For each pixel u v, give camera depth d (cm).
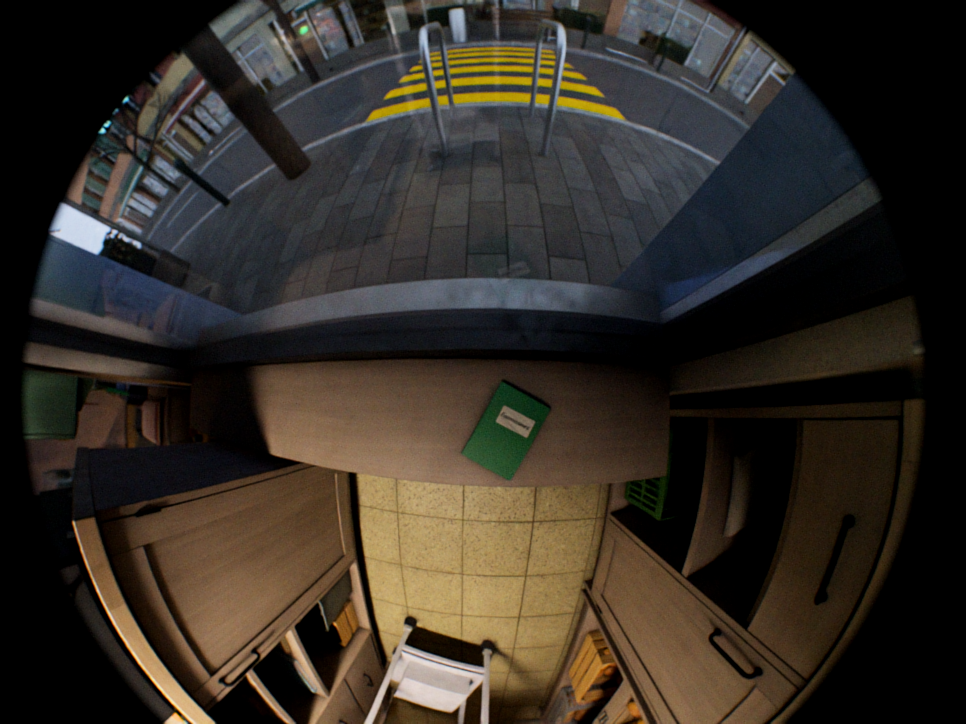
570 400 40.9
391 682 74.6
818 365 8.0
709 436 32.1
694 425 57.9
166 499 15.1
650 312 41.5
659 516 48.5
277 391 46.2
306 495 55.6
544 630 74.7
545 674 69.9
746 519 26.3
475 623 77.9
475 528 82.9
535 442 40.8
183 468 26.2
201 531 20.7
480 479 40.9
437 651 76.8
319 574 52.8
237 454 47.9
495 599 78.8
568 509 80.8
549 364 41.8
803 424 11.7
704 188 19.0
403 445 42.5
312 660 43.0
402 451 42.5
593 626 63.3
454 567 81.8
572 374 41.3
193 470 27.6
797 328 10.2
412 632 79.1
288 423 45.1
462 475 41.2
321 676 37.1
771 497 25.9
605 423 40.0
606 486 80.3
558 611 75.6
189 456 33.5
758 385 21.2
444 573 81.8
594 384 40.8
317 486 61.4
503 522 82.3
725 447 30.4
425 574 82.2
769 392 29.2
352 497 87.4
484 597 79.3
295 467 51.9
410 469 42.0
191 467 28.4
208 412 48.9
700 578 26.0
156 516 12.2
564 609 75.4
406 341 38.0
